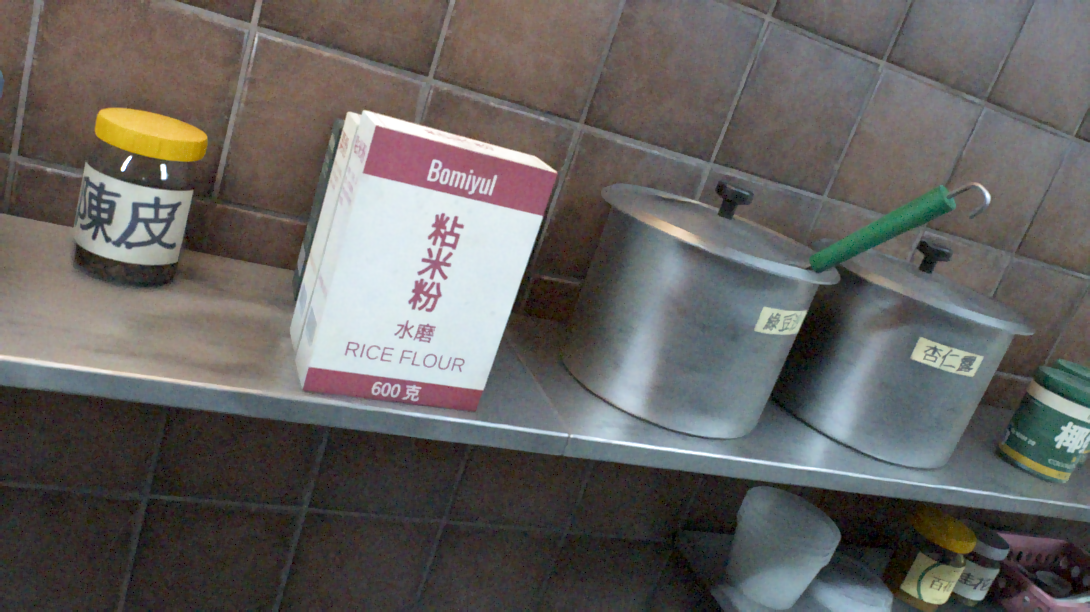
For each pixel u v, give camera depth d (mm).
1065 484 949
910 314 795
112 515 843
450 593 1011
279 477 884
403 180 557
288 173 772
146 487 846
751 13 855
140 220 636
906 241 1024
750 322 705
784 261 723
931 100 958
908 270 853
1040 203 1070
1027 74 986
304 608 955
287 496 895
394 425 611
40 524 824
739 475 732
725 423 739
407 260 580
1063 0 962
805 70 895
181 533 874
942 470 861
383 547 956
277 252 796
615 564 1074
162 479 845
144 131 621
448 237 583
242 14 713
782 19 866
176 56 709
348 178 578
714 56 857
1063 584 1262
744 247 699
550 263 888
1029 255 1095
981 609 1138
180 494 857
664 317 709
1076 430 923
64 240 699
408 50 764
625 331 729
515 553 1018
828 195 965
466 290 603
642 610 1120
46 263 648
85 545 846
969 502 841
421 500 949
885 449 825
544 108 823
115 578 870
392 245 572
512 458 965
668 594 1123
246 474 871
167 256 662
